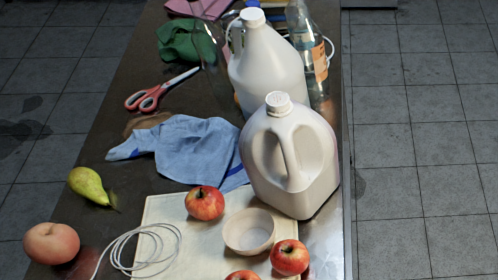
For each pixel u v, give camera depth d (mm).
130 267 826
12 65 2310
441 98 2366
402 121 2245
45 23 2533
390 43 2625
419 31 2715
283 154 769
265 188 860
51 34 2478
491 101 2377
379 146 2135
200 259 844
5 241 1720
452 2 2933
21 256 1687
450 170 2074
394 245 1817
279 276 834
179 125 1036
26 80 2250
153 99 1073
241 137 789
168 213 900
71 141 2034
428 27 2746
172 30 1165
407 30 2714
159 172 947
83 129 2081
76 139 2043
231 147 968
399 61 2529
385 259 1777
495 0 2981
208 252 854
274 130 755
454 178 2047
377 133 2185
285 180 814
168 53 1169
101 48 2434
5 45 2399
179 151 981
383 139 2164
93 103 2185
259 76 844
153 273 821
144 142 1000
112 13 2629
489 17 2855
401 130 2207
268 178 828
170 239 865
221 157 974
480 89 2430
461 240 1852
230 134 1012
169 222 888
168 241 862
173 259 841
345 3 2744
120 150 968
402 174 2041
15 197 1840
